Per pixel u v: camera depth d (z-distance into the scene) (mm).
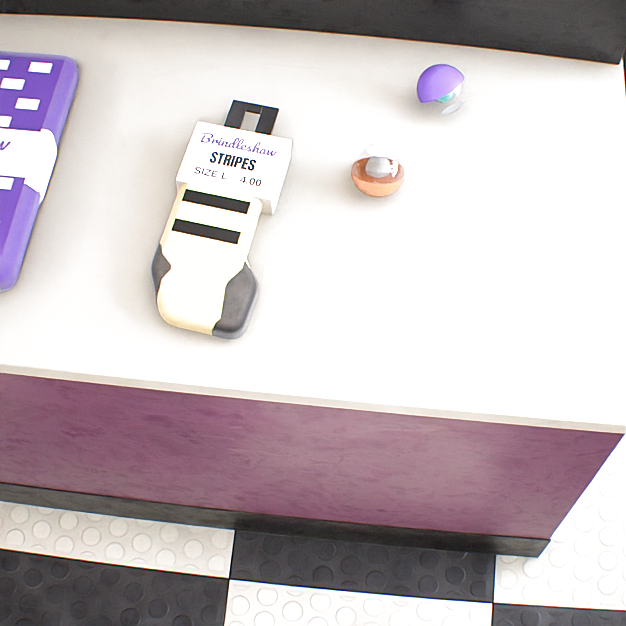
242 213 970
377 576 1274
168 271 944
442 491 1116
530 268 978
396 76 1075
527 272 976
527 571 1277
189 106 1055
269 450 1061
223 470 1124
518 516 1164
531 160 1032
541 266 979
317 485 1135
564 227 998
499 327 951
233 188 980
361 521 1226
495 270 977
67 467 1172
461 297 964
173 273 943
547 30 1058
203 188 981
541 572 1277
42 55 1036
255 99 1059
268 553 1285
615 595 1263
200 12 1089
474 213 1004
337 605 1258
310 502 1185
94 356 934
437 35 1084
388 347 941
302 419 986
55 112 1008
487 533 1225
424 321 953
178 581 1268
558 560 1284
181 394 965
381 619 1251
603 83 1078
